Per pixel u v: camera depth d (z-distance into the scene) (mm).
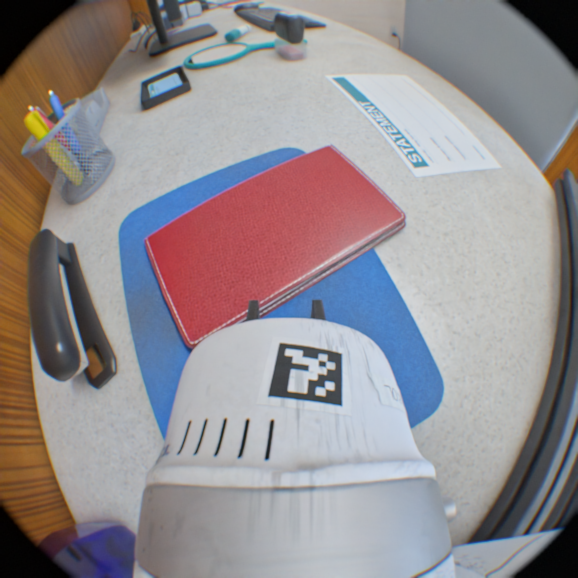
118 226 201
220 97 266
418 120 237
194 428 55
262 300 158
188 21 575
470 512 110
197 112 256
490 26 159
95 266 189
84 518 110
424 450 133
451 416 139
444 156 216
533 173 216
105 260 190
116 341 166
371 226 174
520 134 265
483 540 86
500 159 221
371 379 68
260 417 54
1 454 76
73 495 118
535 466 99
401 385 146
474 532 101
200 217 181
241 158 219
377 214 177
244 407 56
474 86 295
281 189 187
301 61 301
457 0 164
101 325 167
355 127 231
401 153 215
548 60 114
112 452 136
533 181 211
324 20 434
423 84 279
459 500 116
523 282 168
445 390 146
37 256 136
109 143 255
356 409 58
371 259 175
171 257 170
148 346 160
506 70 204
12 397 119
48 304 118
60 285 140
